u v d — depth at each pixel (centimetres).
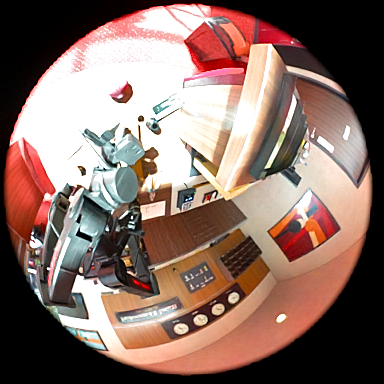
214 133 22.9
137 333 54.3
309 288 43.2
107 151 17.9
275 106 11.5
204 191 78.6
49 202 65.8
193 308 109.6
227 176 20.4
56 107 9.4
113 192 13.8
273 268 152.8
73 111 14.9
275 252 153.0
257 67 6.9
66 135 17.8
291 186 120.8
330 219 57.5
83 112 17.5
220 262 165.4
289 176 72.0
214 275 159.4
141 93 23.9
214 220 205.0
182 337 62.5
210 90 18.9
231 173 19.3
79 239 10.6
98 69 10.7
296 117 16.3
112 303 85.2
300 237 105.7
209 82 17.9
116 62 34.1
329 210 60.8
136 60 41.0
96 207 15.5
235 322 83.0
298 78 42.8
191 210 216.0
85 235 13.0
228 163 19.4
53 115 10.1
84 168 29.1
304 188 100.2
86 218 12.0
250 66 7.6
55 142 15.8
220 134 21.4
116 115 25.0
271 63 5.1
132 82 19.8
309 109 58.7
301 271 89.5
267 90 8.8
